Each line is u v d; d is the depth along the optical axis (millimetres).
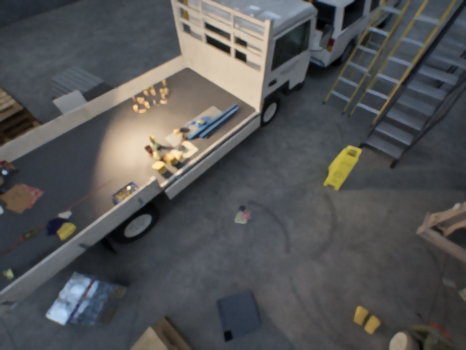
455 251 3396
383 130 4364
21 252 2496
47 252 2496
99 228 2518
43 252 2496
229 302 2679
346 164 3599
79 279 2476
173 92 4072
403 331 2712
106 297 2729
